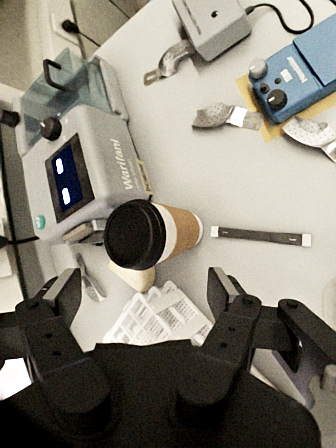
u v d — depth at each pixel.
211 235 0.299
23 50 0.587
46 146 0.306
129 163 0.316
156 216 0.221
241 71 0.301
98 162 0.276
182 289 0.318
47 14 0.654
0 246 0.297
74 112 0.288
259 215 0.282
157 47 0.361
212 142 0.312
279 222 0.272
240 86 0.300
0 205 0.347
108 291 0.373
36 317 0.082
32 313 0.084
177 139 0.335
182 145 0.331
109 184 0.271
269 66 0.259
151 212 0.221
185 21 0.293
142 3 1.627
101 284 0.380
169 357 0.073
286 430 0.050
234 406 0.057
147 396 0.058
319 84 0.240
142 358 0.071
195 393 0.051
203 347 0.070
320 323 0.094
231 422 0.052
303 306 0.106
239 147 0.297
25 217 0.424
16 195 0.425
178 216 0.254
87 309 0.392
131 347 0.077
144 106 0.363
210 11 0.279
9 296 0.306
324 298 0.248
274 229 0.274
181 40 0.326
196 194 0.318
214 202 0.306
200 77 0.326
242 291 0.128
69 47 0.685
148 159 0.354
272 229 0.274
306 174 0.263
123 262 0.222
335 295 0.243
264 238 0.271
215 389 0.053
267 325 0.104
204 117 0.319
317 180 0.258
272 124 0.281
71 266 0.414
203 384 0.054
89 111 0.294
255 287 0.279
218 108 0.311
